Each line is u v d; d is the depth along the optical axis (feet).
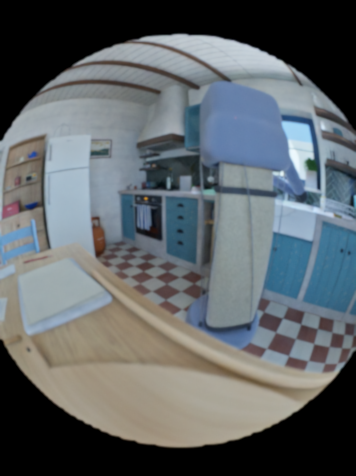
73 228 6.246
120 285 1.552
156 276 6.762
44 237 5.857
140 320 1.137
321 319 3.626
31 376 0.286
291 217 4.046
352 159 2.954
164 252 8.048
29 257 1.943
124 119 8.422
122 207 9.765
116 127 8.269
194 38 1.675
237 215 2.625
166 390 0.571
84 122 6.721
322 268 3.694
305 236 3.860
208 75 5.155
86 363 0.697
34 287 1.215
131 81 5.476
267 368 0.685
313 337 3.084
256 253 2.843
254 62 2.916
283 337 3.467
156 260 8.119
